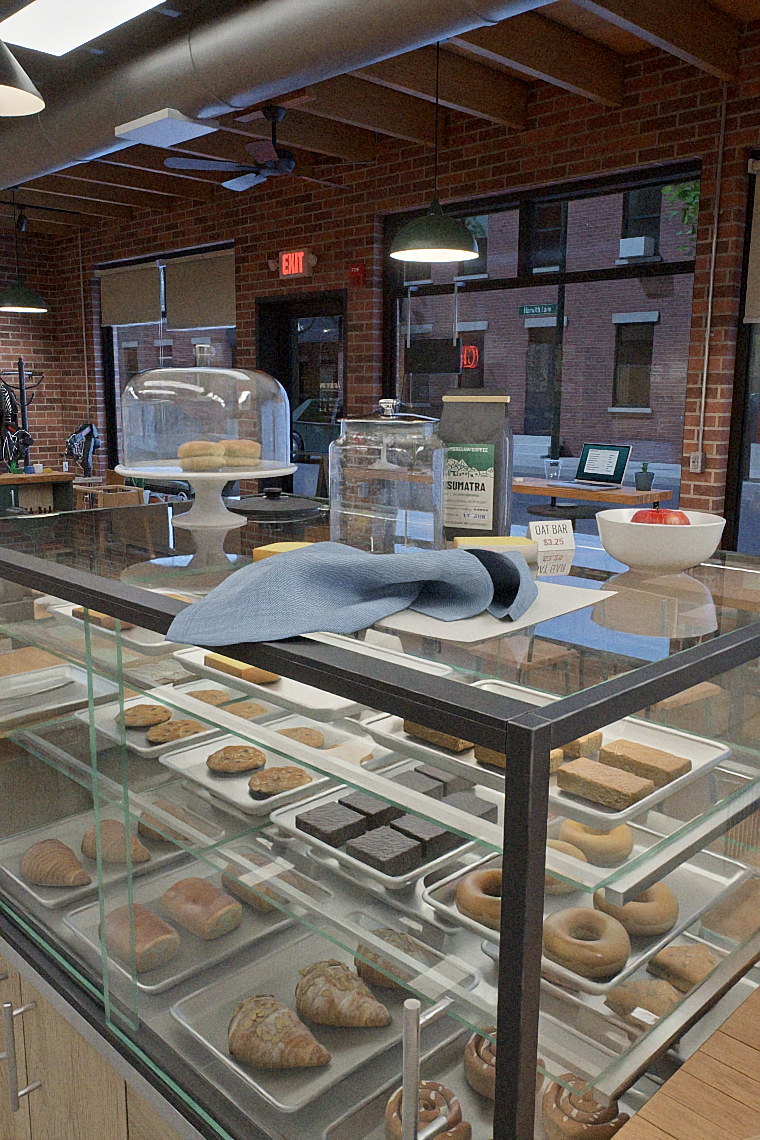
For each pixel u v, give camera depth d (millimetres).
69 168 6507
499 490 1281
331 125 5784
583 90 4564
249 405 7311
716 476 4702
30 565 1125
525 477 5514
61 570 1096
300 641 797
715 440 4682
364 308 6315
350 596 894
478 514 1298
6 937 1312
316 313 6964
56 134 4120
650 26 3815
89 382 9113
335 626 803
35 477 6445
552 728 613
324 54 2971
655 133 4702
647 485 4832
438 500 1319
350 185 6263
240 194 7100
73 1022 1181
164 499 8222
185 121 3605
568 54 4432
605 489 4849
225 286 7489
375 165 6080
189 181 7181
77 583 1024
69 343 9300
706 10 4103
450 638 803
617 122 4840
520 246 5468
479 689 673
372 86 5185
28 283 9181
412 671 715
